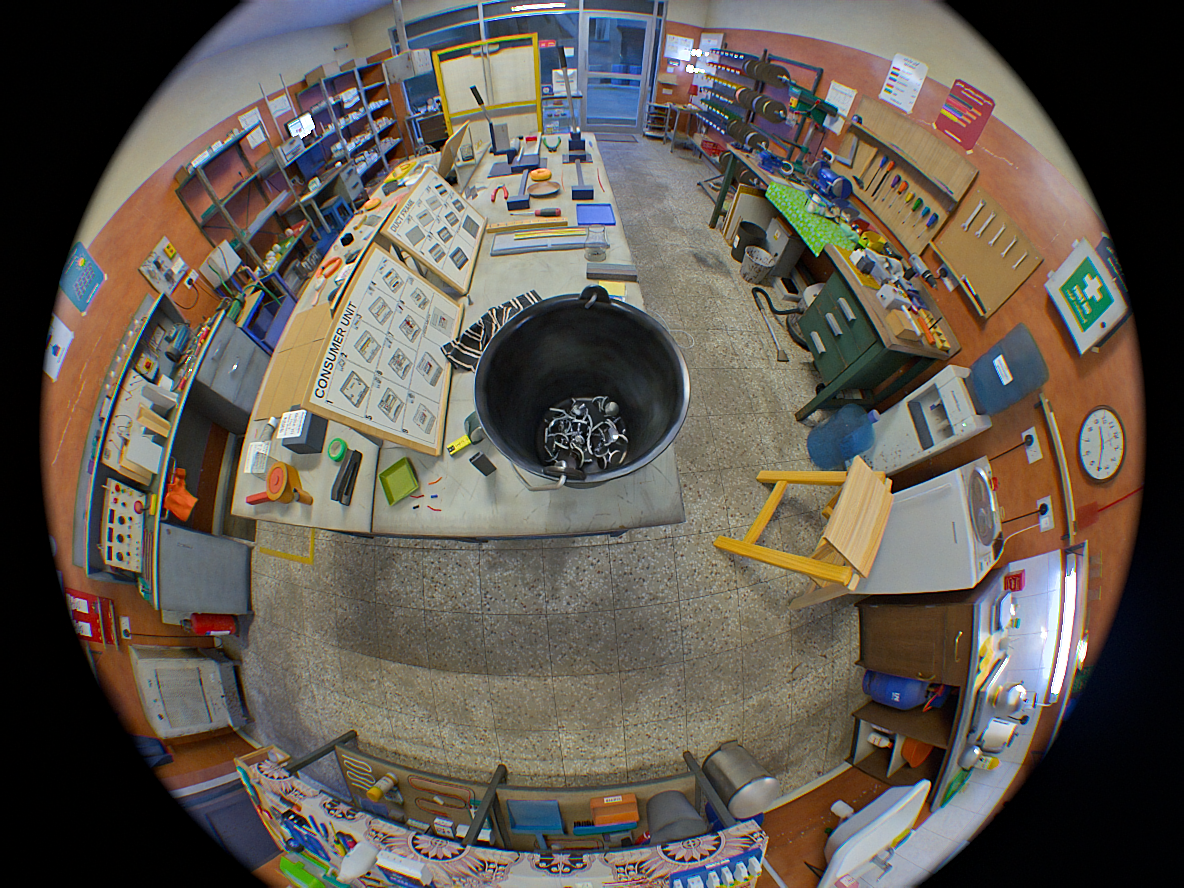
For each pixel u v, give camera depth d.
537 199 1.071
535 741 0.981
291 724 0.747
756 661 1.139
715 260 2.157
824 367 1.343
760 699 1.053
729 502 1.449
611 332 0.532
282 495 0.540
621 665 1.154
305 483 0.604
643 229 2.274
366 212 1.129
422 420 0.625
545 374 0.602
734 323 1.894
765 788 0.581
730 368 1.750
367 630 1.125
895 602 0.943
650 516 0.617
